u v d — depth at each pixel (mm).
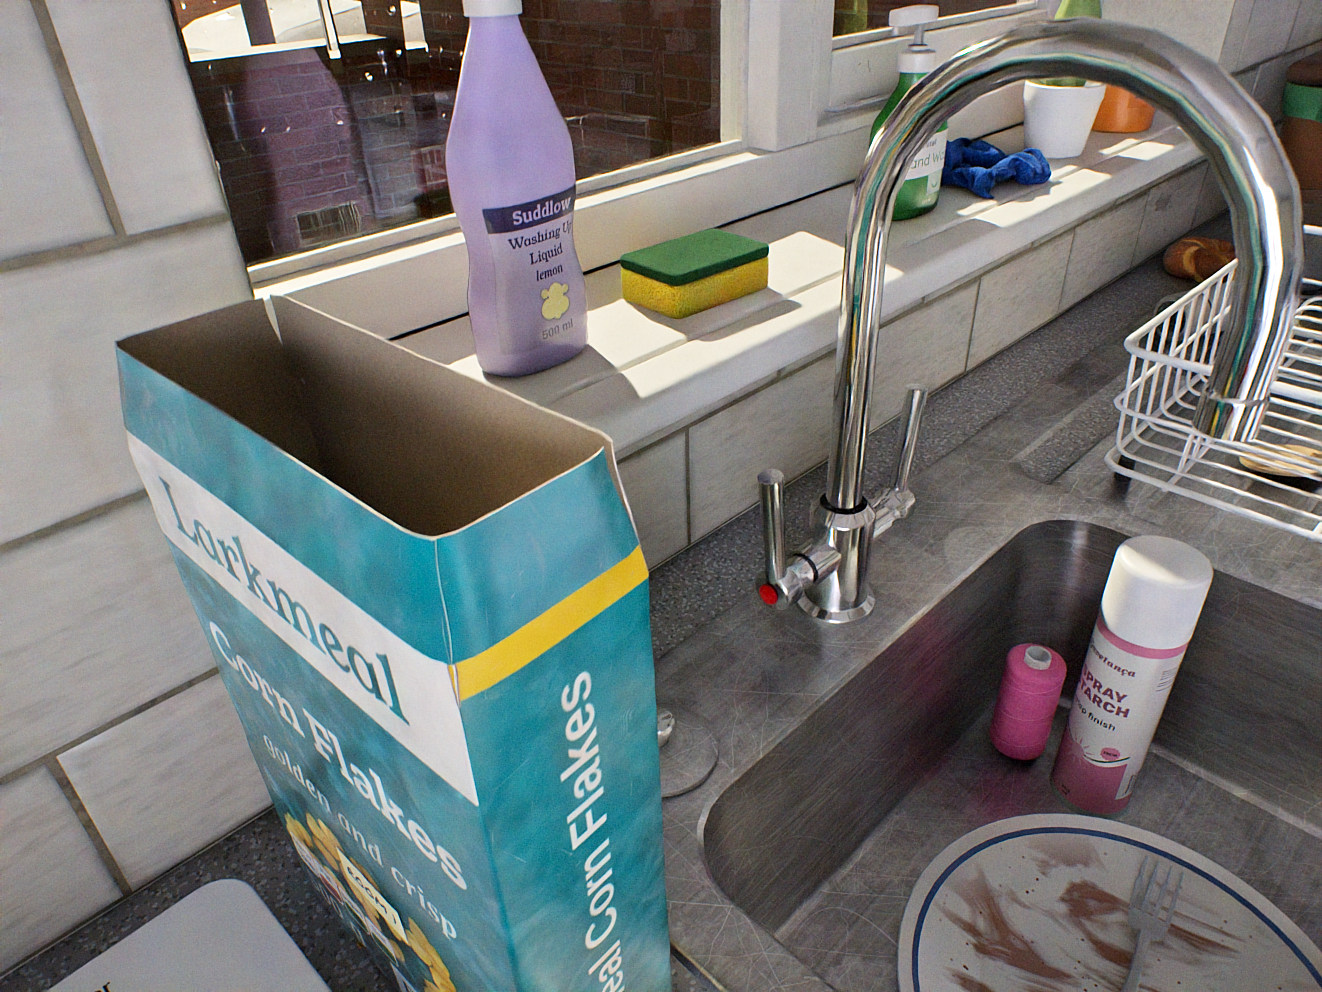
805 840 589
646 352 581
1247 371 368
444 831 252
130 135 333
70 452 357
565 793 250
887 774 652
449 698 211
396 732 243
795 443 736
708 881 446
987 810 678
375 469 340
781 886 585
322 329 314
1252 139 337
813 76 819
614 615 239
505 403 255
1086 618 727
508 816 235
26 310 330
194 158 350
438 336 615
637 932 315
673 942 419
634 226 732
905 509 616
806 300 647
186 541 314
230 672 355
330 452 363
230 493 260
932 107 418
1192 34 1110
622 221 721
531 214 508
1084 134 960
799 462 751
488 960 279
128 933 436
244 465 248
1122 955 576
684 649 584
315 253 588
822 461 781
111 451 368
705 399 564
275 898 449
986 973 569
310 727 304
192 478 276
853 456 545
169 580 405
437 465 304
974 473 753
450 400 276
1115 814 667
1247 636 641
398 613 209
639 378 548
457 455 292
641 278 633
